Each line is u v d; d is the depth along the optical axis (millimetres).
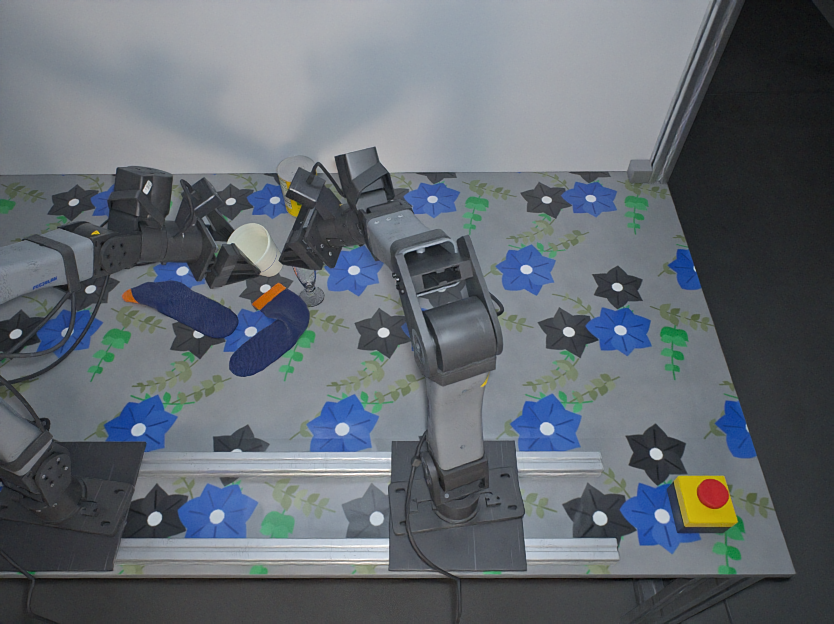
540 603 1532
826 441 1768
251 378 1076
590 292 1176
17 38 1115
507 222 1281
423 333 592
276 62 1152
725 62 2815
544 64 1155
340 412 1037
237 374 1077
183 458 962
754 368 1906
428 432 790
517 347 1107
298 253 931
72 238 765
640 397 1048
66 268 741
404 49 1131
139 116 1250
